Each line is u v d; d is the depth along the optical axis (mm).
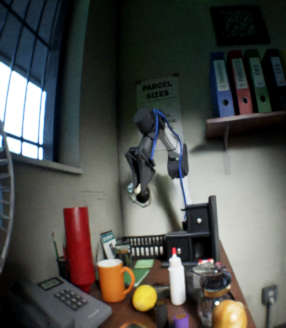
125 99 1412
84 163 916
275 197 1195
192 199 1273
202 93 1336
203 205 784
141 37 1454
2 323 278
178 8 1441
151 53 1424
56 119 890
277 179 1205
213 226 746
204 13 1404
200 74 1352
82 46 943
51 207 639
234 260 1192
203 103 1327
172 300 488
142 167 724
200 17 1404
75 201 805
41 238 558
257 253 1174
